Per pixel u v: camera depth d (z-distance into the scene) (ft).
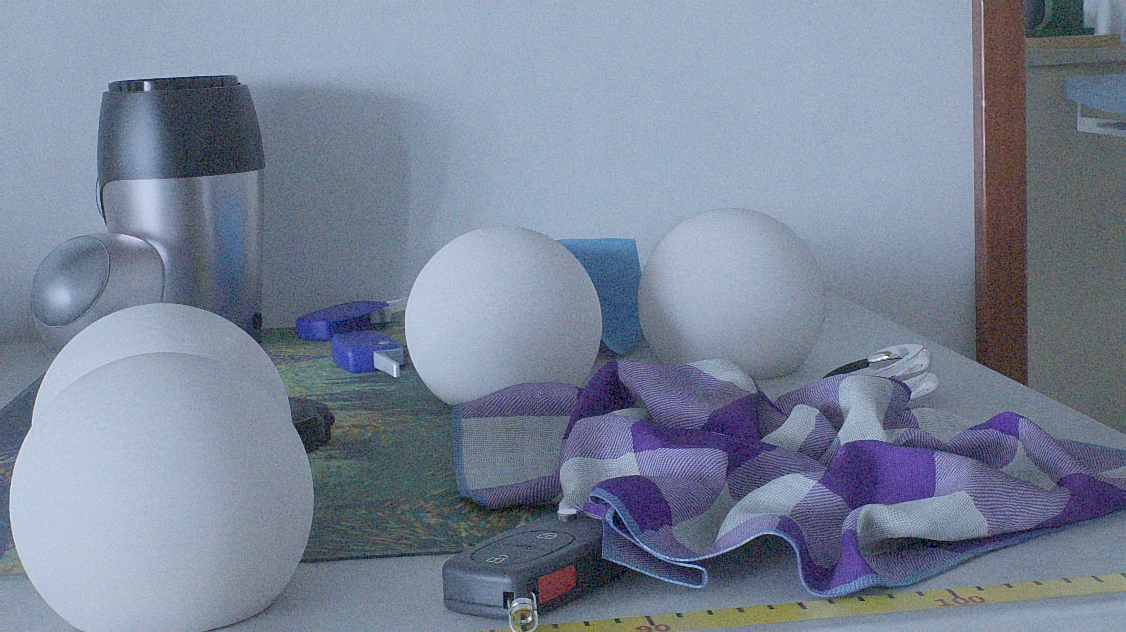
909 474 2.253
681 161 4.175
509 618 1.962
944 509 2.133
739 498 2.299
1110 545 2.171
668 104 4.152
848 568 2.037
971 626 1.945
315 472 2.690
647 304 3.249
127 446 1.941
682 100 4.155
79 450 1.950
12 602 2.150
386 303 3.919
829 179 4.228
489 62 4.084
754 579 2.106
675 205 4.188
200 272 3.665
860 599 2.015
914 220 4.270
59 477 1.950
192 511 1.937
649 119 4.151
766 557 2.188
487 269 3.020
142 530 1.926
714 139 4.178
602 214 4.168
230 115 3.663
